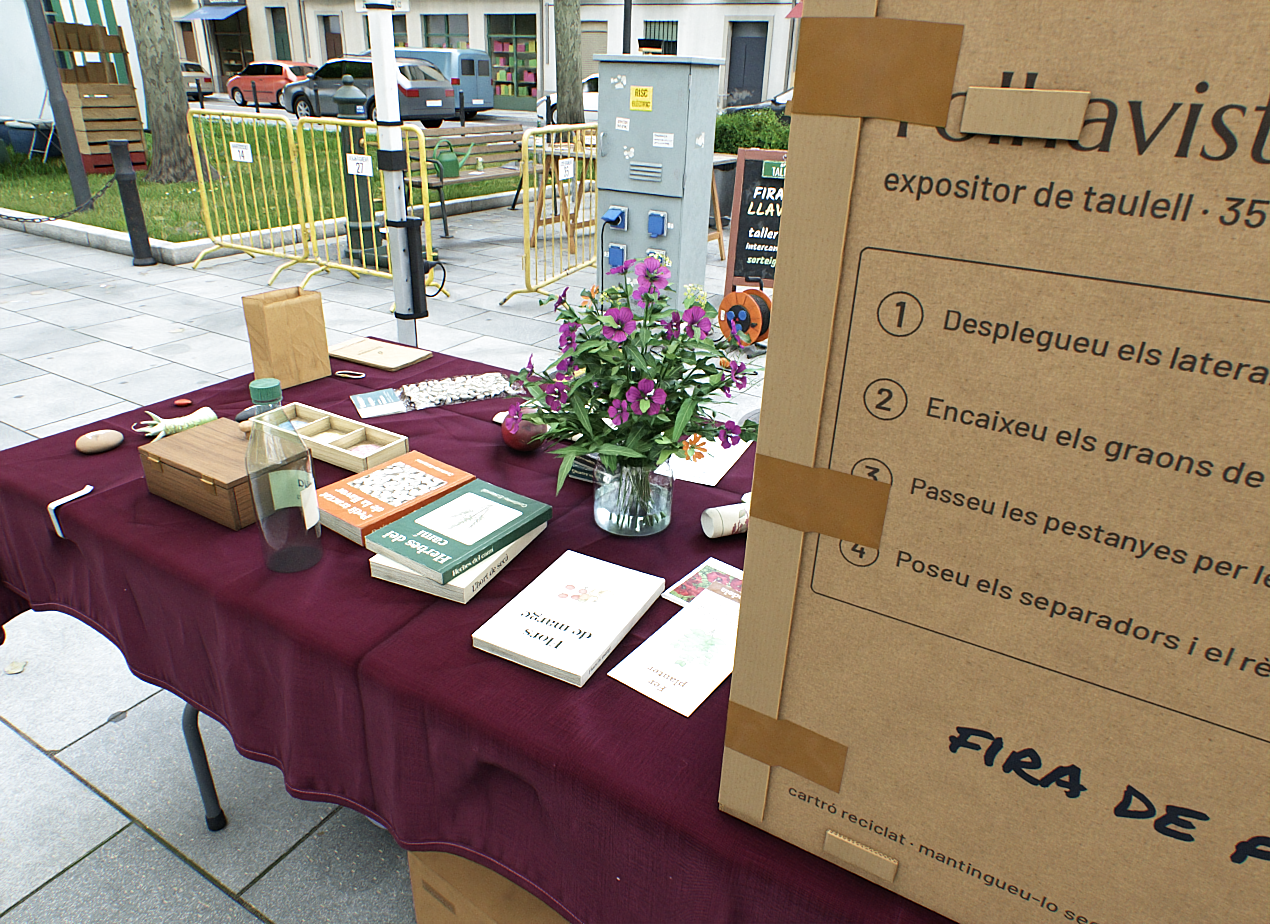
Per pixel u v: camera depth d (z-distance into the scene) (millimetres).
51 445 1299
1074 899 554
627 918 777
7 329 4226
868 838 627
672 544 1093
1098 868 536
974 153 422
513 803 834
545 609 927
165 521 1099
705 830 684
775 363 518
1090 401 437
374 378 1624
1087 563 468
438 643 889
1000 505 482
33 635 2012
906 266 460
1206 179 377
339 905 1397
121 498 1151
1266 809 467
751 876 664
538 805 816
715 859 674
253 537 1070
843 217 464
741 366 978
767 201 4819
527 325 4586
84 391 3482
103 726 1748
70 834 1504
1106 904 542
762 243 4870
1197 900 509
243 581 979
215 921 1362
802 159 464
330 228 6677
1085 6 377
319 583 982
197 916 1369
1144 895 526
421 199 7842
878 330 481
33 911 1367
